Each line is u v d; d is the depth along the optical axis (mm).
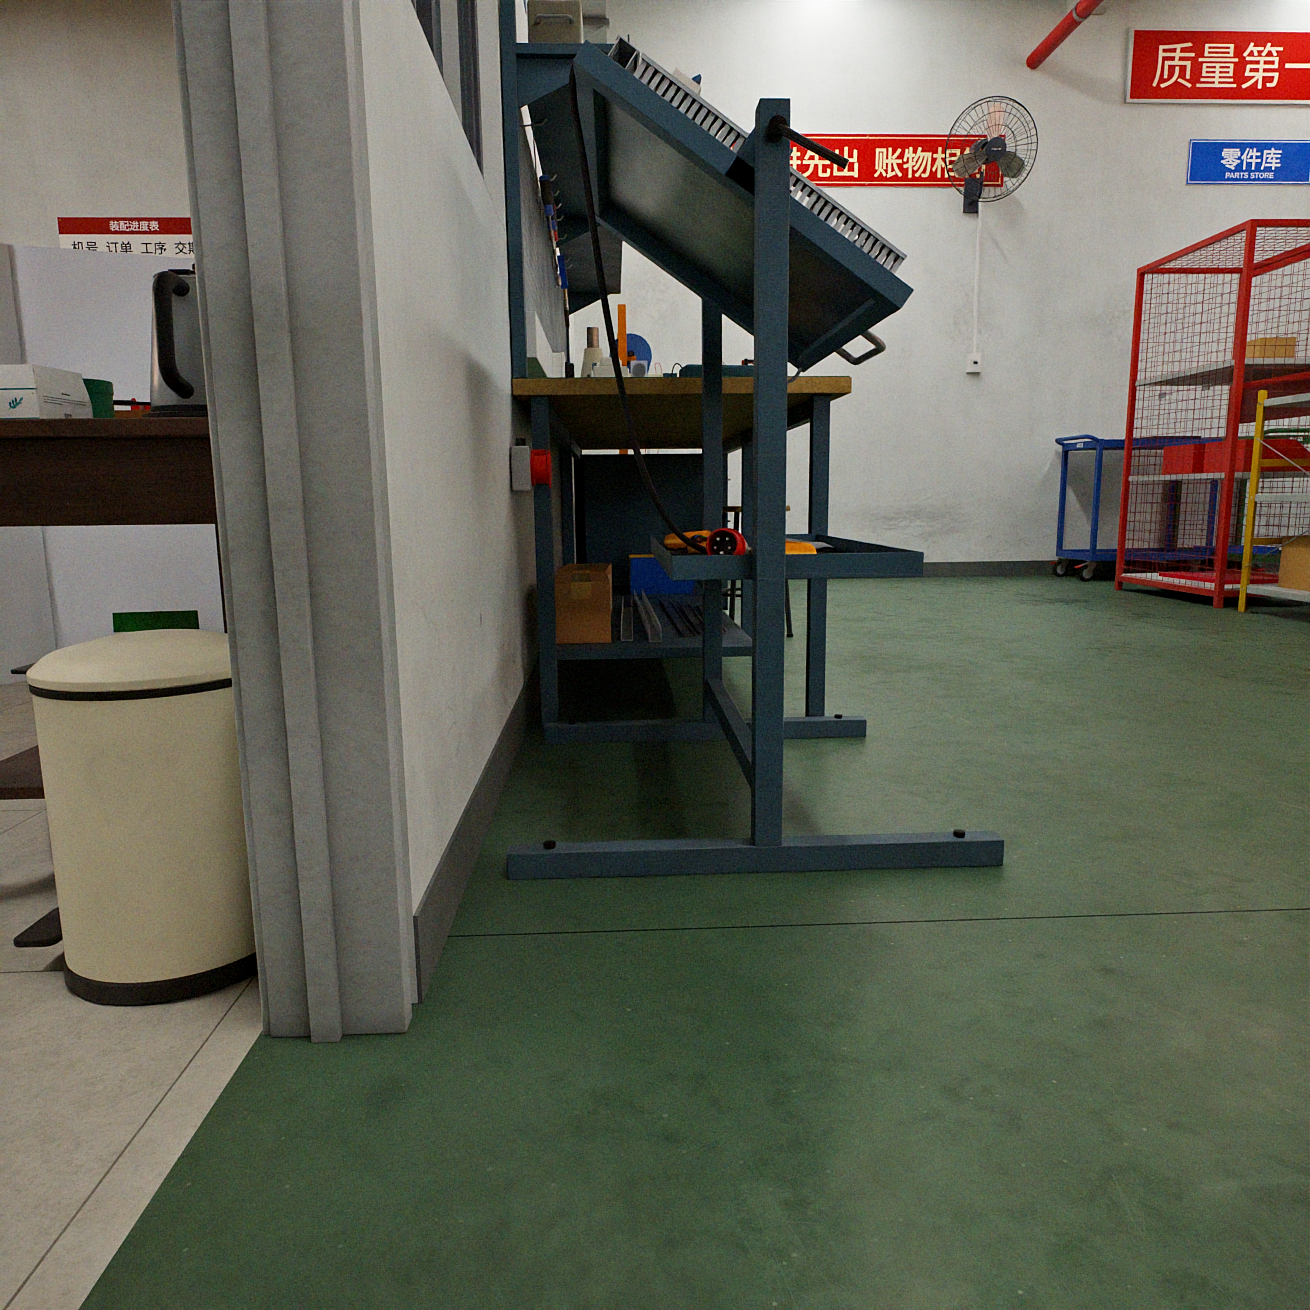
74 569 2452
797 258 1459
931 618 4099
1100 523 6129
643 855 1337
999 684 2664
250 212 807
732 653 2226
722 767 1879
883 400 5932
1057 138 5718
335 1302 635
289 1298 638
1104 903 1237
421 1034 952
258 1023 975
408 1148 785
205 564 2579
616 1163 764
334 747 901
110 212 3890
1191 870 1341
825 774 1823
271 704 891
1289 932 1150
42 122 3822
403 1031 953
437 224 1215
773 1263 663
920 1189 732
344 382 846
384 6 944
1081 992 1017
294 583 862
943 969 1070
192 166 816
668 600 3230
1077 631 3665
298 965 936
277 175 810
